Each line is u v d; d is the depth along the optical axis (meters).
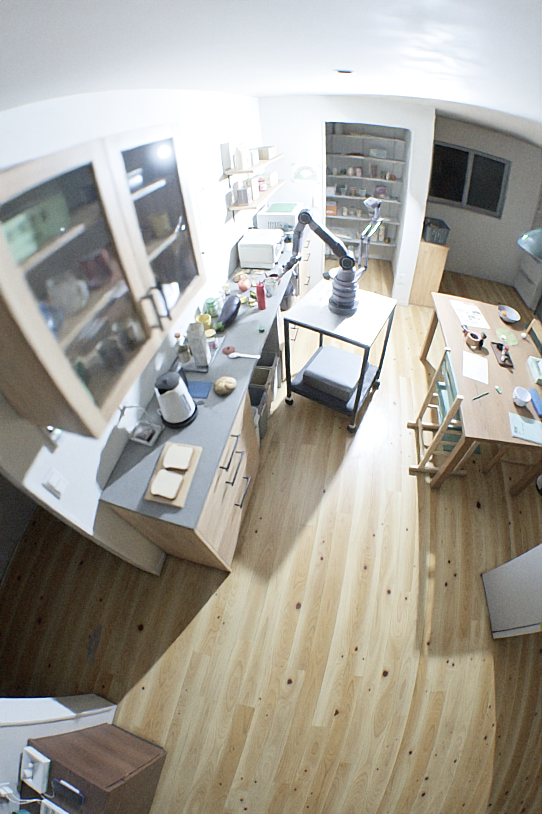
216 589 1.737
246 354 1.726
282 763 0.994
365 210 3.818
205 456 1.330
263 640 1.523
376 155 3.048
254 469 2.065
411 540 1.834
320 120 2.143
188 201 0.935
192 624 1.593
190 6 0.216
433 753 0.891
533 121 0.815
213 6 0.230
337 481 2.161
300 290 2.961
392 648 1.413
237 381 1.599
